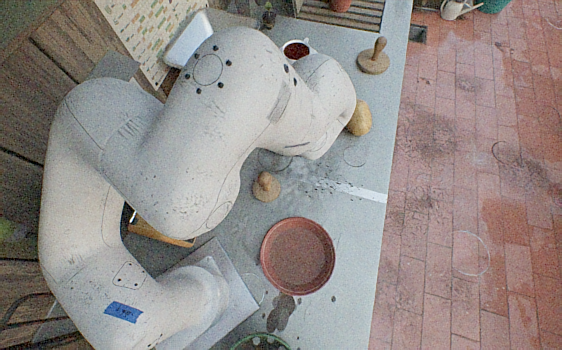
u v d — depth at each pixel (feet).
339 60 2.531
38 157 1.015
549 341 3.933
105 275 0.844
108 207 0.869
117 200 0.894
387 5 2.866
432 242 4.576
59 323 1.323
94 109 0.565
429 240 4.591
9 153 1.012
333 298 1.655
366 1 2.949
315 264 1.739
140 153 0.508
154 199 0.497
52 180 0.698
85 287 0.811
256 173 2.039
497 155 5.268
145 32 1.375
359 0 2.961
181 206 0.496
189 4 1.676
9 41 0.786
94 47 1.122
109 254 0.907
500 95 5.905
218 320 1.548
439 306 4.156
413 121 5.656
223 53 0.449
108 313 0.779
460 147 5.361
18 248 1.031
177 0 1.554
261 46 0.463
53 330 1.298
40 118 0.984
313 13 2.877
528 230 4.634
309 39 2.663
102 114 0.558
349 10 2.858
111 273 0.856
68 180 0.708
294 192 1.966
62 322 1.341
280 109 0.515
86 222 0.832
